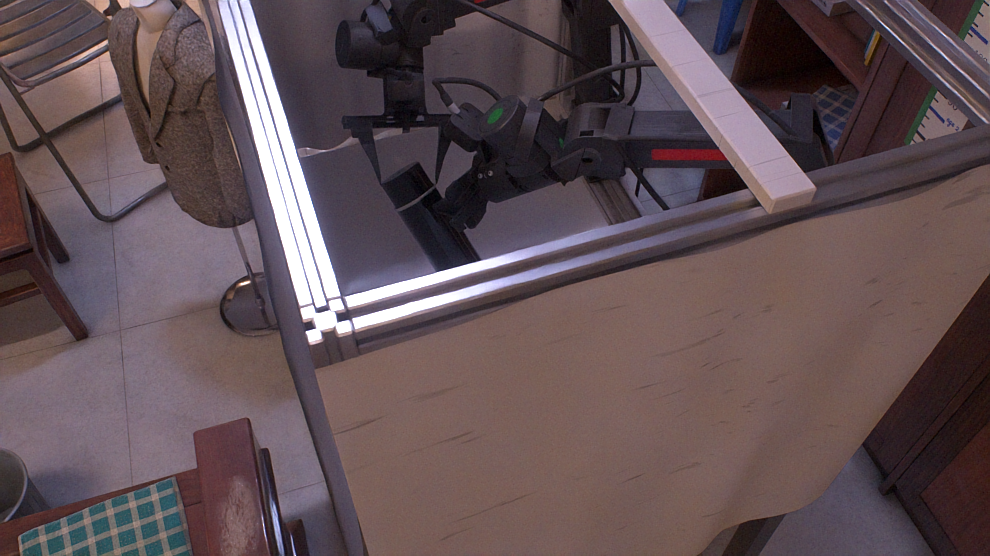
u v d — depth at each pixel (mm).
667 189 2636
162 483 1594
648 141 922
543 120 988
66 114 2824
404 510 724
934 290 775
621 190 1484
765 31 2095
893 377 896
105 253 2458
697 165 960
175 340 2275
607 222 1470
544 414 701
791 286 672
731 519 1119
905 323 813
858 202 645
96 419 2127
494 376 617
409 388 583
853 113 1778
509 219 1479
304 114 1519
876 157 649
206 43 1621
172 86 1630
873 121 1725
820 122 942
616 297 599
